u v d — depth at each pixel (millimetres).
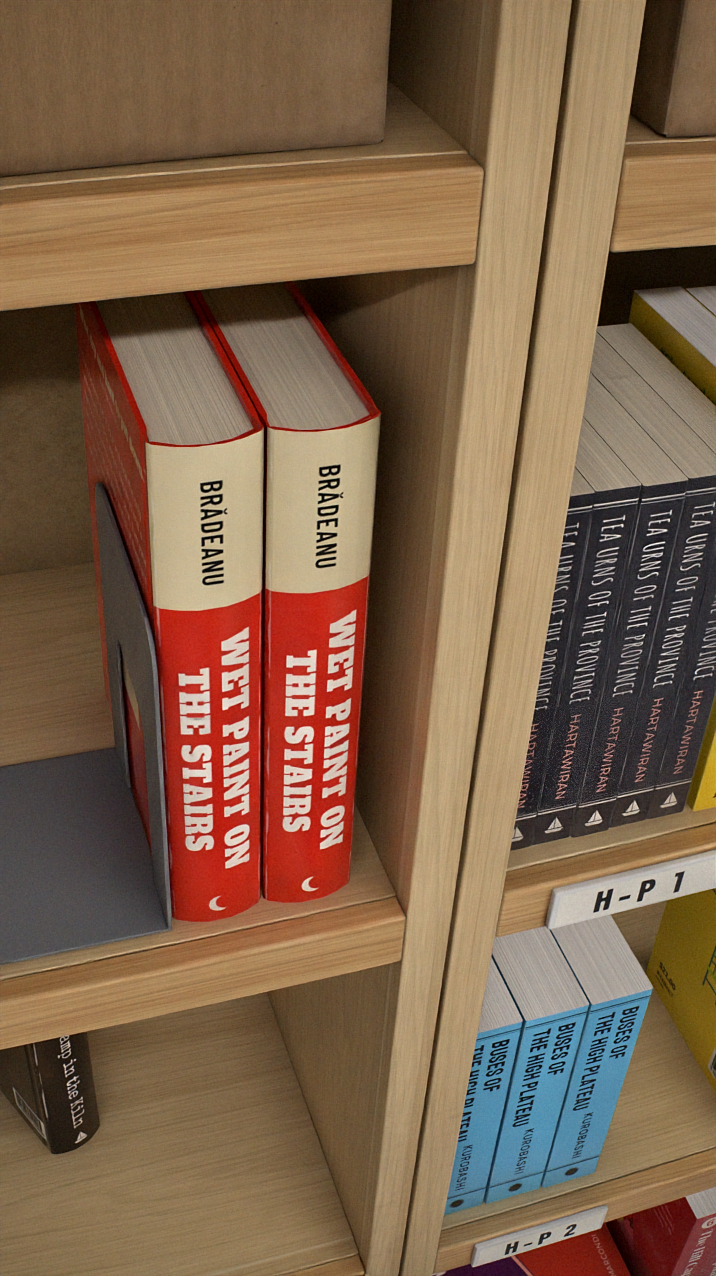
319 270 422
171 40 386
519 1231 870
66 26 374
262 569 521
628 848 668
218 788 573
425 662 549
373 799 652
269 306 563
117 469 549
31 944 604
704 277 839
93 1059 953
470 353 457
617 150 428
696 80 437
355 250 422
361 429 490
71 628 777
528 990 774
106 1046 962
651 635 601
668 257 822
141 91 392
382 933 631
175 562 500
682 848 670
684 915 960
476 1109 802
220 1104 931
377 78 413
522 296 450
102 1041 965
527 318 456
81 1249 843
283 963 622
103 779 684
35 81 380
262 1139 911
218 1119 921
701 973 948
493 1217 874
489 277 442
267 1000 999
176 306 559
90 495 653
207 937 616
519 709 569
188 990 613
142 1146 902
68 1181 879
